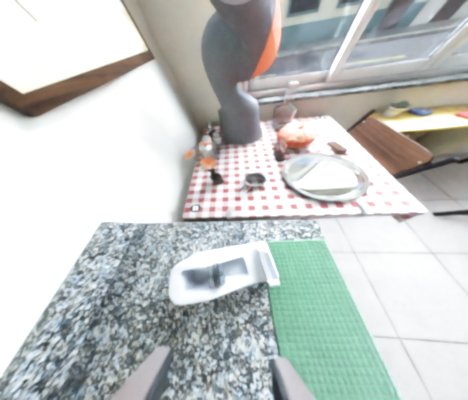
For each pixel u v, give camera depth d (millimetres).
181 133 588
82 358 177
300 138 483
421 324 647
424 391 540
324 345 158
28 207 160
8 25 147
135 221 310
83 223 213
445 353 589
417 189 1076
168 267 234
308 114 756
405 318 665
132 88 335
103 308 208
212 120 790
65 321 172
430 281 736
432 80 575
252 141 613
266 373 152
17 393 134
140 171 338
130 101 325
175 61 511
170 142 491
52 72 179
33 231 163
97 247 214
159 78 455
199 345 172
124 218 284
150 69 412
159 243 262
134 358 172
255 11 217
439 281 732
